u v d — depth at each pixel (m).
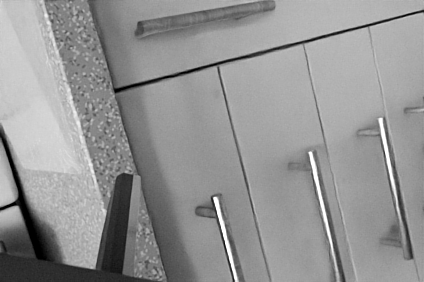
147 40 0.469
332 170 0.633
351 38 0.666
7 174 0.545
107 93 0.399
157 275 0.422
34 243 0.590
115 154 0.401
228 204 0.524
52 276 0.116
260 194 0.553
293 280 0.581
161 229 0.472
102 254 0.148
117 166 0.402
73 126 0.390
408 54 0.752
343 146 0.647
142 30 0.419
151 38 0.472
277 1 0.580
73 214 0.451
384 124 0.631
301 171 0.596
